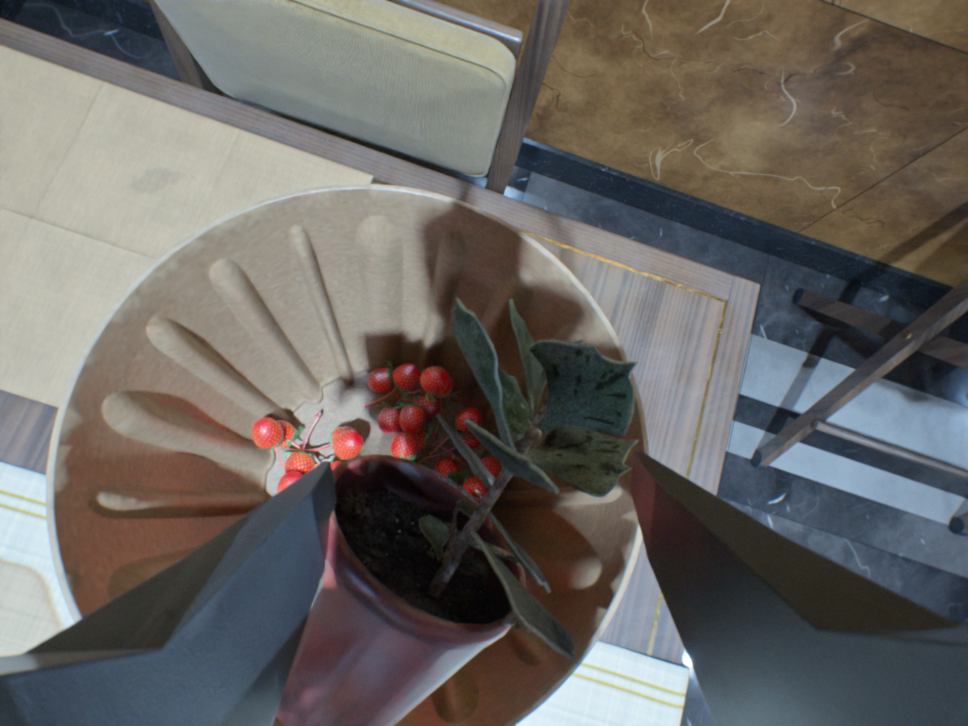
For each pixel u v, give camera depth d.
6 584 0.416
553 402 0.111
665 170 1.230
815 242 1.296
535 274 0.303
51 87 0.489
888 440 1.330
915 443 1.336
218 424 0.380
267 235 0.296
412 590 0.134
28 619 0.414
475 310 0.377
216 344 0.340
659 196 1.300
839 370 1.351
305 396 0.449
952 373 1.382
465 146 0.660
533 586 0.337
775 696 0.077
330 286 0.368
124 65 0.505
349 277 0.363
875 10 0.780
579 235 0.522
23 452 0.435
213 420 0.373
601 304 0.511
